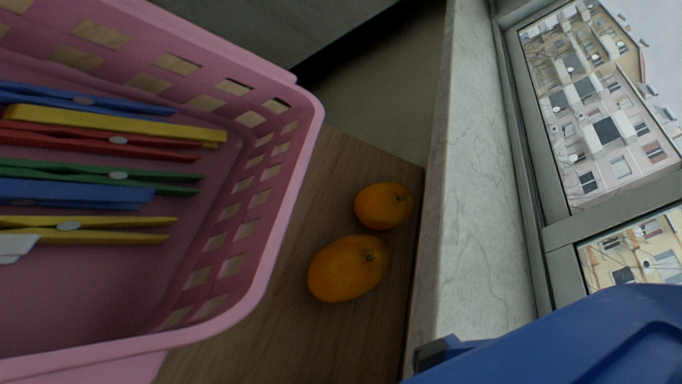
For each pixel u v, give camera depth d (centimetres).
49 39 14.0
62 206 13.5
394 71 72.4
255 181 19.2
